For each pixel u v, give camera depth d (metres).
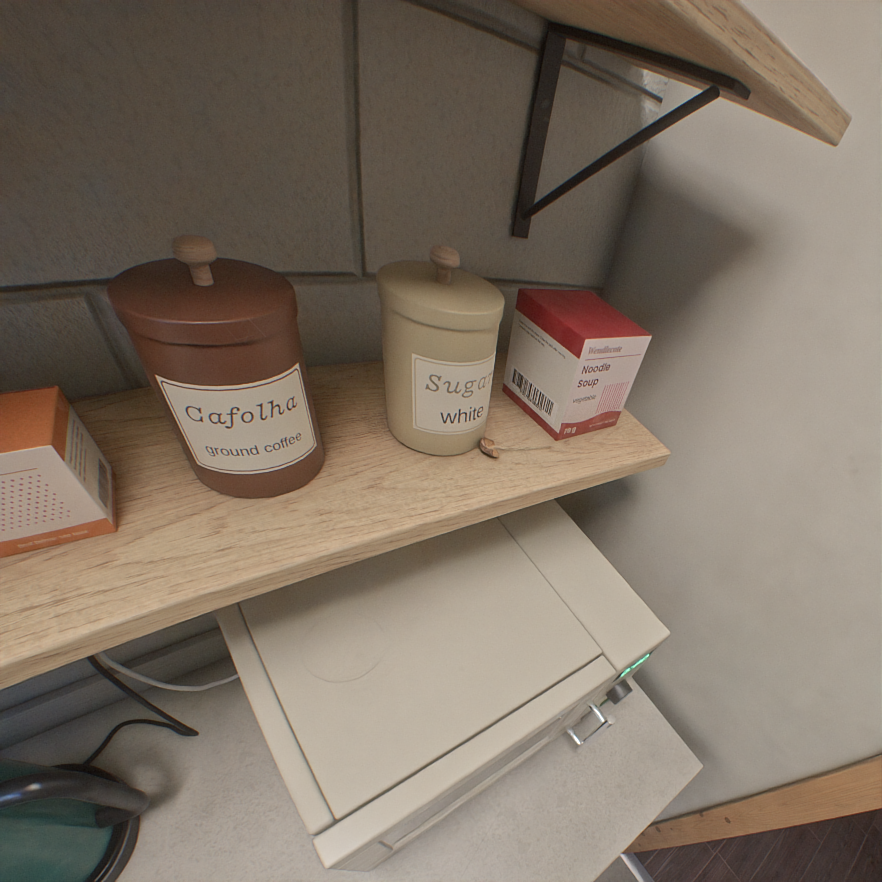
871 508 0.403
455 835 0.550
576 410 0.416
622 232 0.479
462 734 0.392
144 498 0.252
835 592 0.465
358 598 0.436
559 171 0.383
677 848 1.477
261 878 0.455
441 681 0.415
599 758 0.677
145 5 0.170
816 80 0.213
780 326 0.398
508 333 0.499
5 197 0.186
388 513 0.311
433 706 0.398
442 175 0.329
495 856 0.551
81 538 0.223
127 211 0.226
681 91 0.363
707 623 0.635
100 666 0.359
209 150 0.230
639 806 0.652
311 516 0.287
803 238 0.350
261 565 0.255
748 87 0.222
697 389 0.495
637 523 0.664
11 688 0.396
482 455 0.383
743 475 0.495
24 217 0.196
